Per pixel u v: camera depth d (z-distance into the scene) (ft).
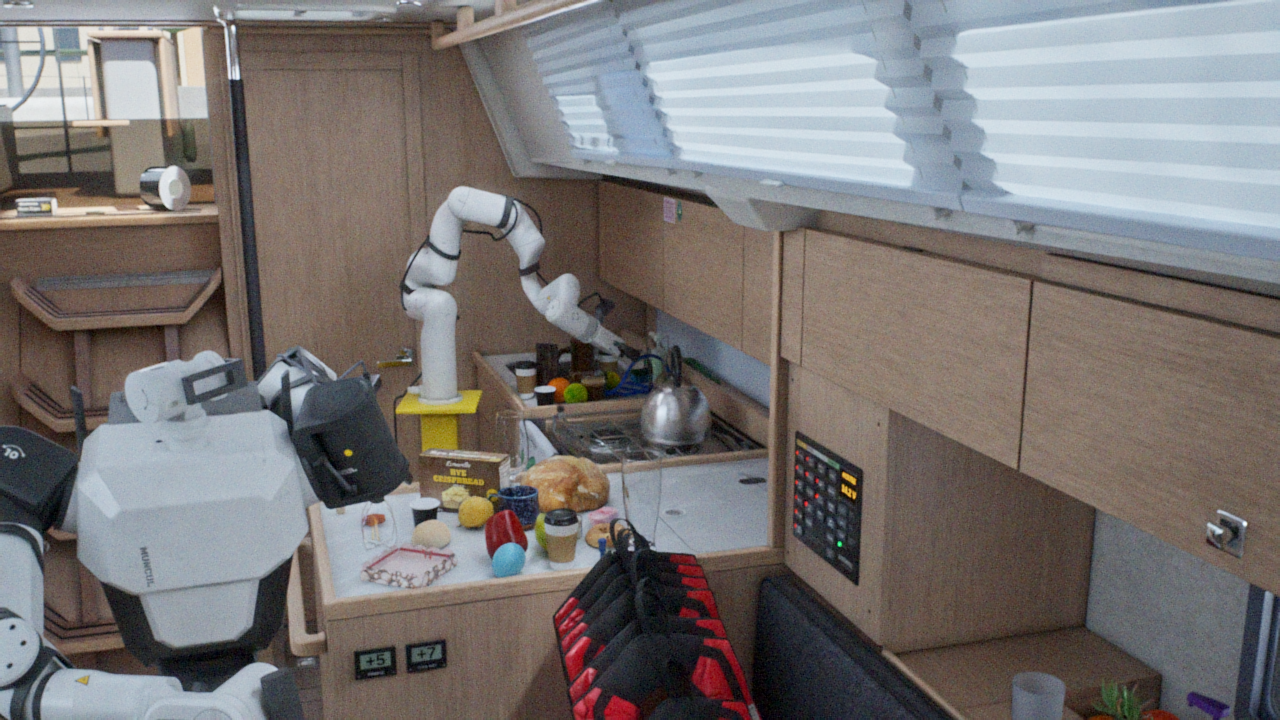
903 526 6.396
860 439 6.535
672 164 7.529
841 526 6.814
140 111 17.279
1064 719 5.877
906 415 5.930
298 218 12.695
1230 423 3.946
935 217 4.498
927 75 4.225
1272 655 5.569
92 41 16.905
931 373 5.680
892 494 6.332
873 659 6.419
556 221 13.488
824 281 6.676
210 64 12.120
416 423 13.551
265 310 12.808
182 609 5.045
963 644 6.675
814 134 5.241
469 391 11.533
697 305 10.733
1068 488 4.774
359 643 6.968
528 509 8.064
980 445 5.337
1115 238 3.602
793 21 4.931
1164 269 4.036
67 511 4.921
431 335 10.925
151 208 13.418
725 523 8.251
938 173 4.368
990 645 6.662
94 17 10.550
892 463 6.290
